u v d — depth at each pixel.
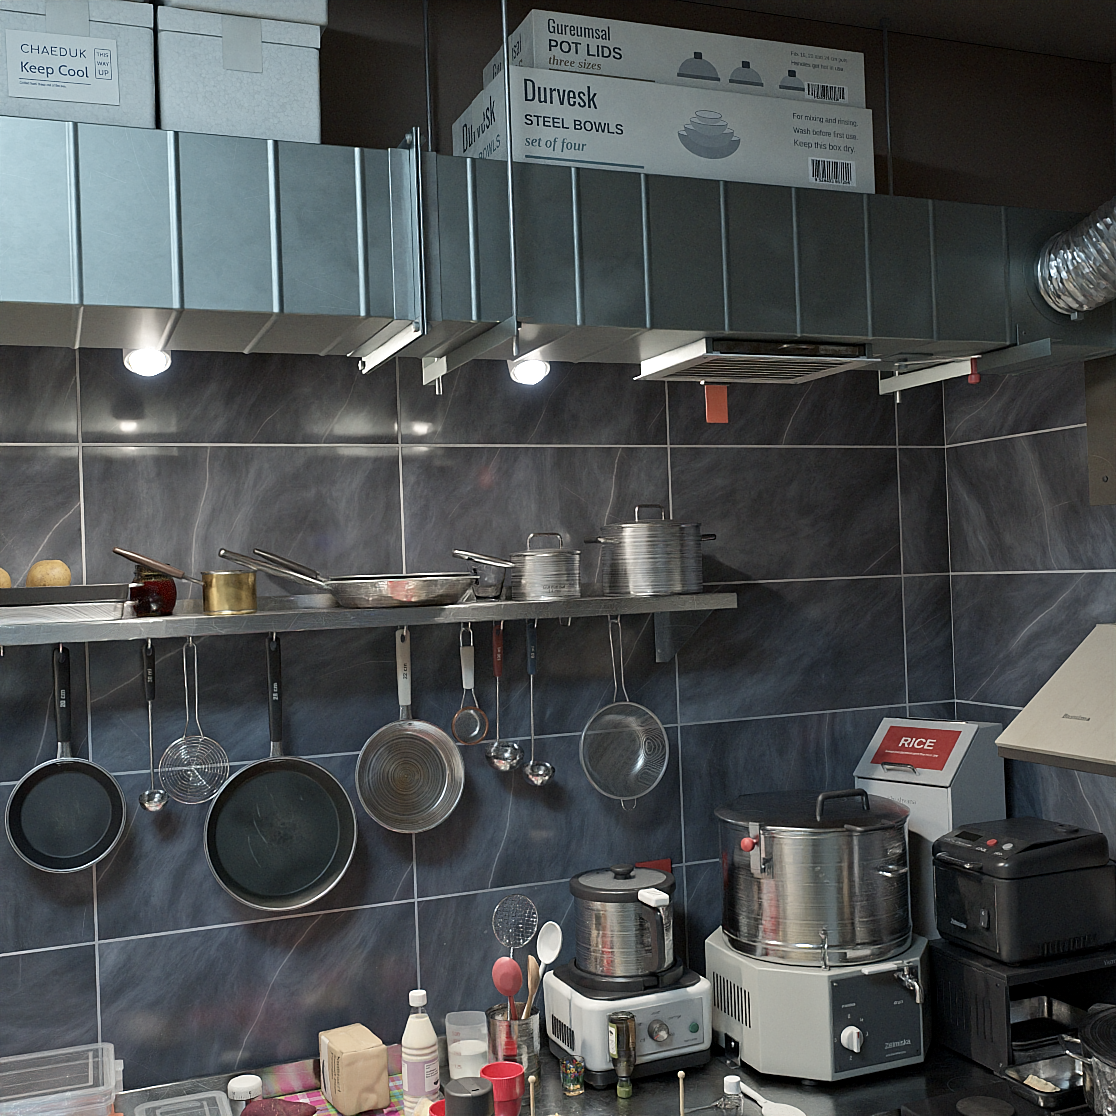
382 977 2.555
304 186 1.617
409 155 1.668
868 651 2.999
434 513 2.615
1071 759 1.993
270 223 1.600
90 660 2.365
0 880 2.301
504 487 2.673
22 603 2.091
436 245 1.679
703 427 2.850
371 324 1.690
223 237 1.579
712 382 2.137
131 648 2.392
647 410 2.800
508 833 2.660
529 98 1.748
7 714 2.311
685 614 2.694
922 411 3.071
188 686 2.429
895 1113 2.297
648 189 1.796
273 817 2.413
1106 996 2.579
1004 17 2.350
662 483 2.810
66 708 2.258
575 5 2.155
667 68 1.846
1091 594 2.673
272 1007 2.474
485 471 2.658
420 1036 2.314
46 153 1.505
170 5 1.577
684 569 2.557
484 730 2.558
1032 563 2.830
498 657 2.575
